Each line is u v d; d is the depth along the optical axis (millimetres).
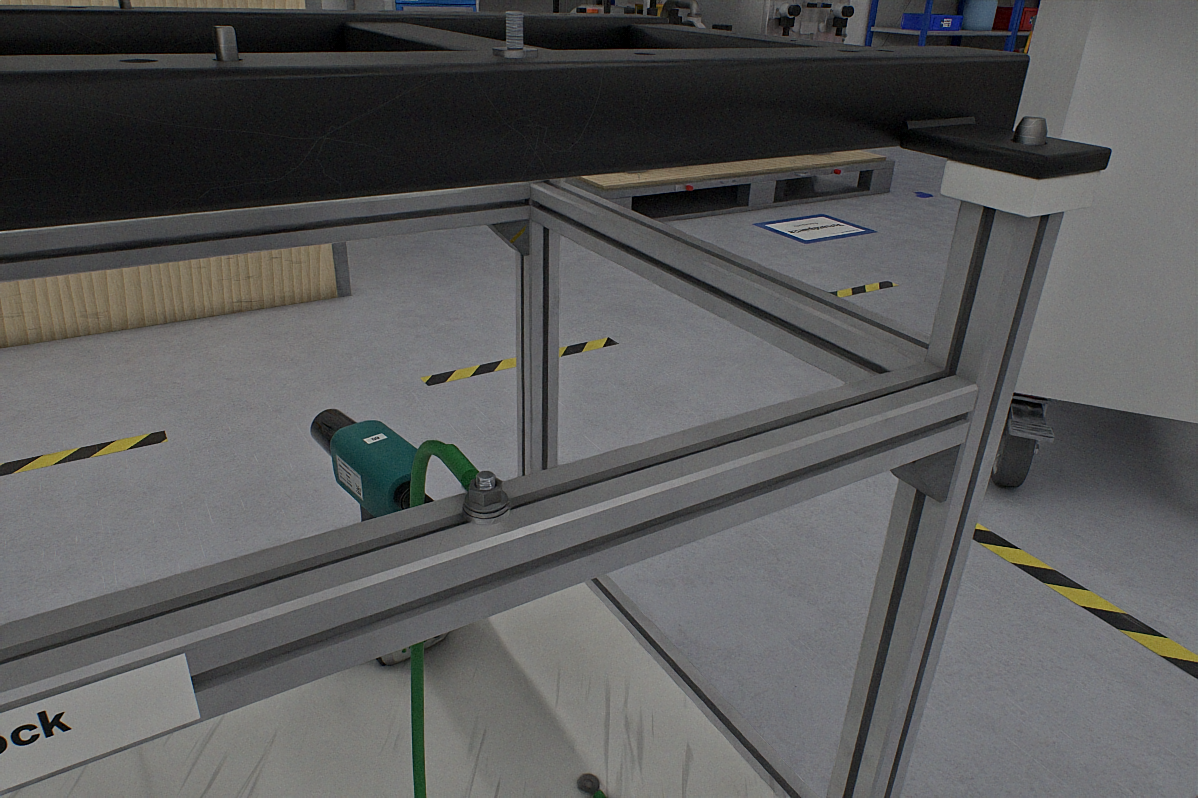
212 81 291
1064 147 439
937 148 465
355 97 318
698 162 416
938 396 470
